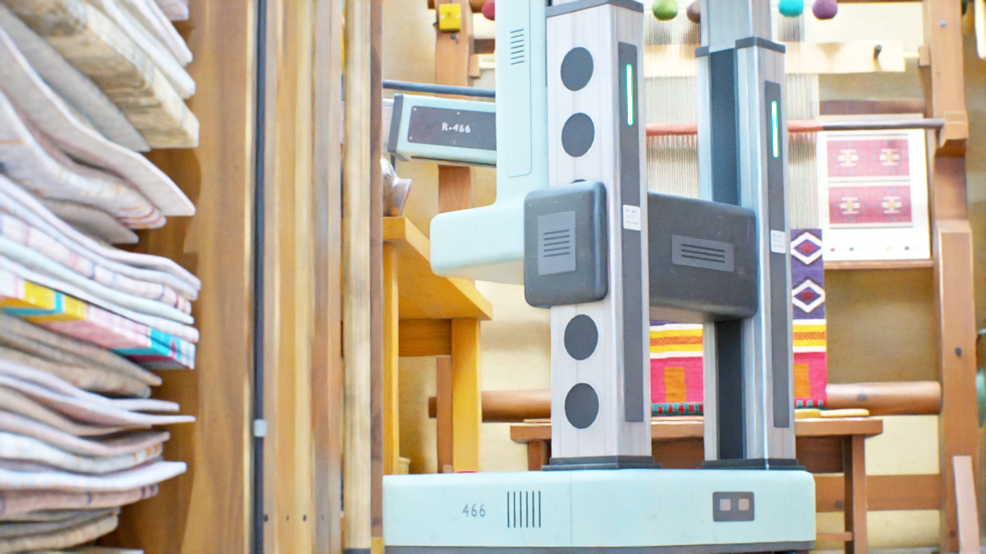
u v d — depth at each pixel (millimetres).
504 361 5619
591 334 2744
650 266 2802
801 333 5231
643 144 2798
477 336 4745
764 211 2998
